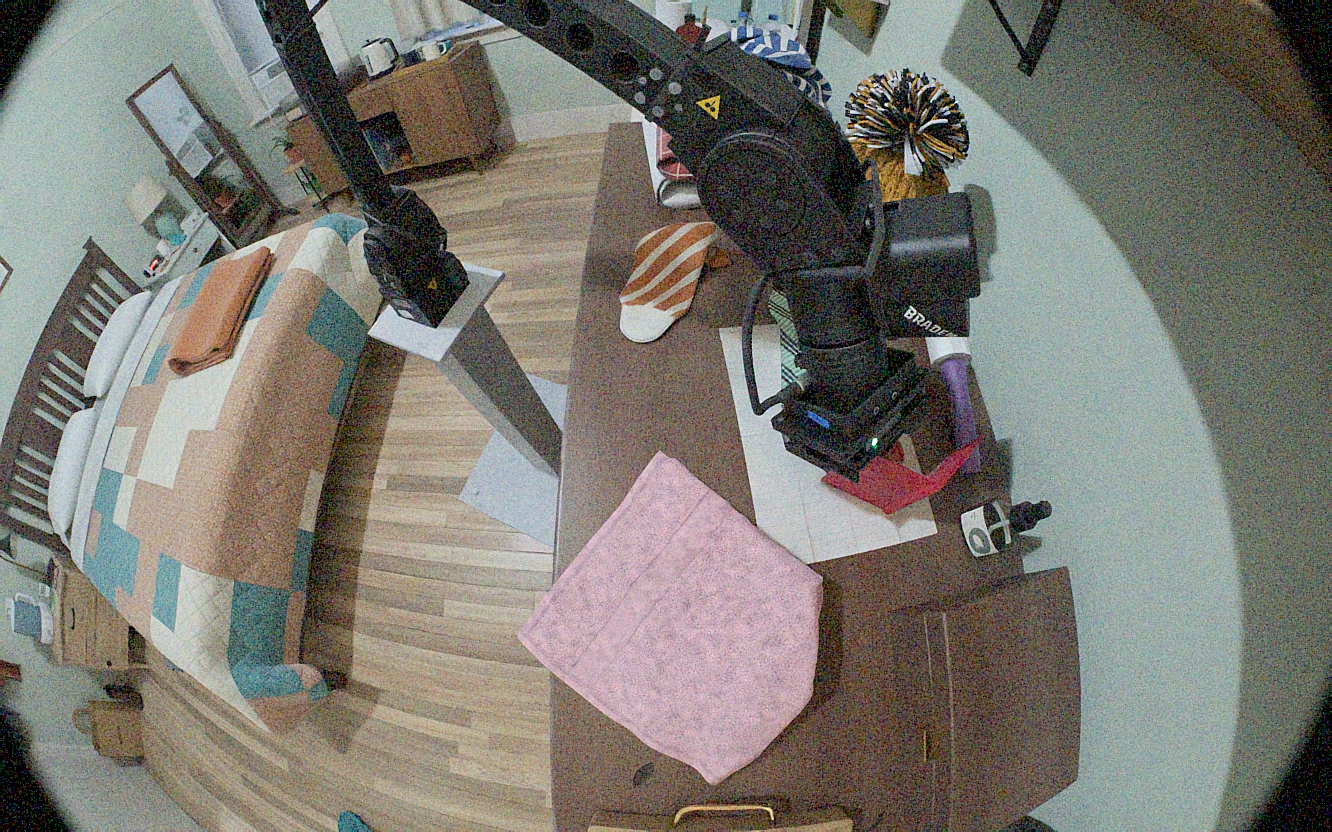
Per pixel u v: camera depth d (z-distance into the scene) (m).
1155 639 0.137
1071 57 0.167
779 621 0.262
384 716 0.891
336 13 1.141
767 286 0.458
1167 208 0.134
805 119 0.158
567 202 1.859
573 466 0.369
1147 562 0.168
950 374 0.368
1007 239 0.344
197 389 0.765
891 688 0.268
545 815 0.782
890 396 0.240
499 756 0.866
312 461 0.972
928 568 0.313
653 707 0.258
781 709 0.234
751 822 0.214
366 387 1.424
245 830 0.502
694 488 0.338
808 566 0.323
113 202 0.752
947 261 0.148
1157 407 0.174
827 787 0.233
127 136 0.675
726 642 0.264
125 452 0.671
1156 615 0.144
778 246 0.186
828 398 0.250
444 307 0.543
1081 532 0.251
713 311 0.443
